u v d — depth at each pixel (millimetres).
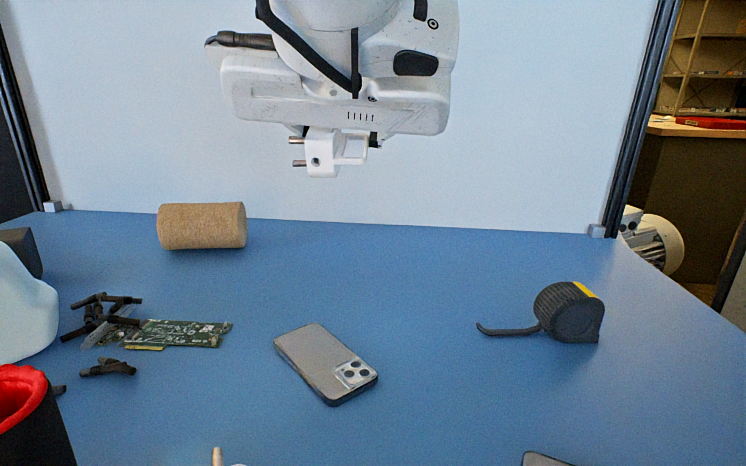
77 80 947
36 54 932
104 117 975
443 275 762
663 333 599
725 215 2354
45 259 785
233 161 993
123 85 944
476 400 464
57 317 538
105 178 1034
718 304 1348
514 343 567
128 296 601
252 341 557
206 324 587
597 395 476
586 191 959
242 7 865
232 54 311
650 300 692
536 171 950
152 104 956
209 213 802
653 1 808
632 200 2509
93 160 1018
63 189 1054
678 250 1749
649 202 2367
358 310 639
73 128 991
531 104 896
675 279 2528
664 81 4883
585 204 971
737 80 4808
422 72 273
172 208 801
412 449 400
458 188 979
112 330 568
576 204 973
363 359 527
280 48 266
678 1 781
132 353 527
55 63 936
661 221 1796
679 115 5006
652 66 825
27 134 993
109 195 1051
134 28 896
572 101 888
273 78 313
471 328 600
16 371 299
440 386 484
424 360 528
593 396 474
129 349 534
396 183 985
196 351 534
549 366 523
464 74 883
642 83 846
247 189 1018
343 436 412
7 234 653
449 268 791
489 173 960
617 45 842
